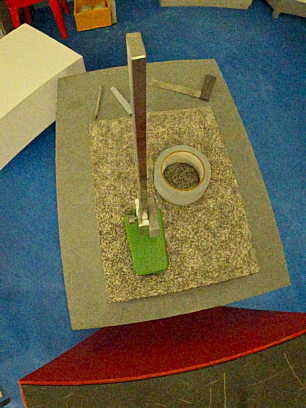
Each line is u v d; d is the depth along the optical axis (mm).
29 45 1271
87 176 628
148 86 725
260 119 1614
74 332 1175
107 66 1724
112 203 539
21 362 1096
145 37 1849
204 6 2064
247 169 648
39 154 1480
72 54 1231
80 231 585
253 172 646
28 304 1205
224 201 548
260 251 582
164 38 1851
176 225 529
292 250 1342
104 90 716
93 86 721
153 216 403
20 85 1158
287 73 1794
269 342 344
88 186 620
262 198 625
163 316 532
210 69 760
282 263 574
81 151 649
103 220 527
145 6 2027
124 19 1940
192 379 318
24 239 1315
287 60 1854
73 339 1162
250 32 1953
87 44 1813
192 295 548
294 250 1343
